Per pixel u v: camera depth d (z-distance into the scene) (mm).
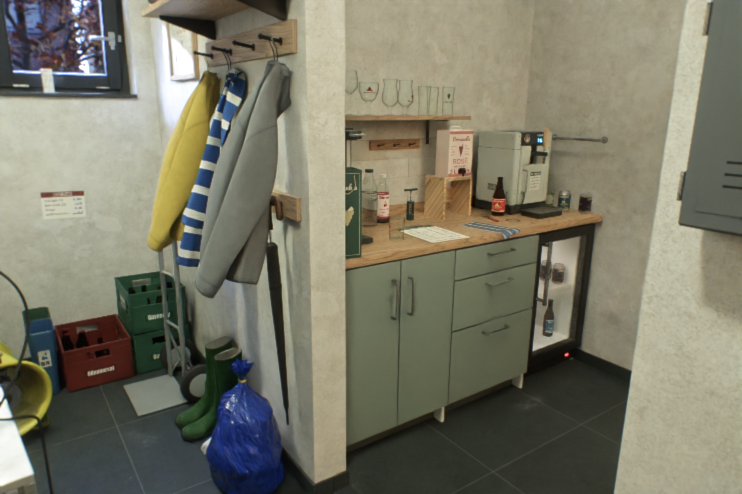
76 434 2433
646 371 875
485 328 2562
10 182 2802
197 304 3024
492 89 3074
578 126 2997
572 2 2923
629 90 2732
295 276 1919
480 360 2592
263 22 1848
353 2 2451
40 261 2959
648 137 2686
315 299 1852
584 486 2127
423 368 2373
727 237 749
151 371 3018
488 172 2959
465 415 2613
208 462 2250
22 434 2316
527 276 2664
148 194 3210
